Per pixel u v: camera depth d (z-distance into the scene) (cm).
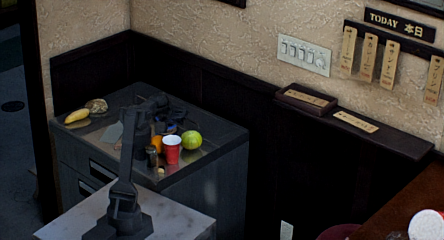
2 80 540.9
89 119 326.2
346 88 278.9
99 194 267.6
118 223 241.4
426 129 259.3
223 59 320.9
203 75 332.8
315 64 284.4
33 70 324.8
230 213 333.4
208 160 304.4
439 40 242.6
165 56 346.9
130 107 250.4
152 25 346.5
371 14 257.2
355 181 291.5
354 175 290.7
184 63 339.0
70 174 332.6
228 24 311.0
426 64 249.7
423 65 250.8
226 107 329.7
